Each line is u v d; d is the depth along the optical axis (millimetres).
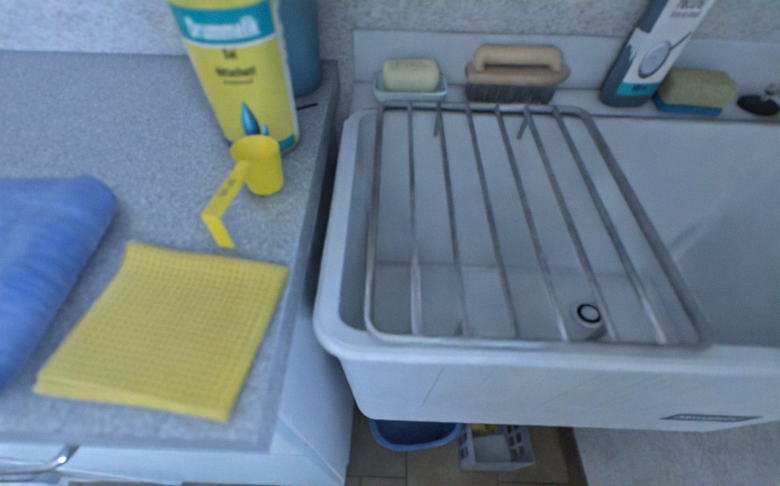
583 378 300
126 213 287
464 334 242
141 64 435
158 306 230
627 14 399
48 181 255
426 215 553
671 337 581
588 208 530
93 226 251
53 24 427
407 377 316
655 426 481
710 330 246
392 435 1103
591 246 598
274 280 240
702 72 417
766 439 529
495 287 633
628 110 431
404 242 606
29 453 458
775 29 406
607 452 889
